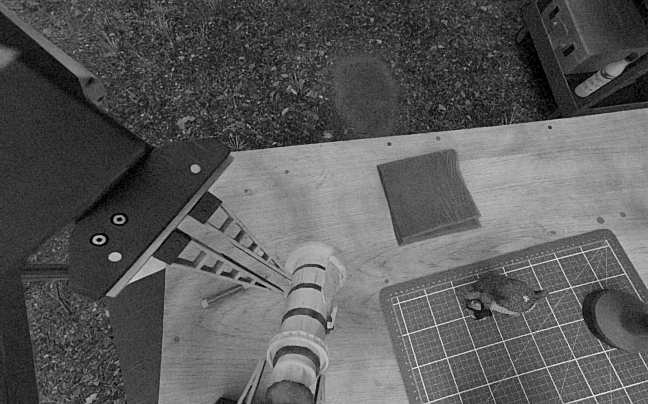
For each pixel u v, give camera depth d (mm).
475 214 459
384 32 1610
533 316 423
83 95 128
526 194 480
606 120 525
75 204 52
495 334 414
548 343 413
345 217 458
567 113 1300
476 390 393
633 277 444
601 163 500
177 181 159
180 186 161
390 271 436
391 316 416
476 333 413
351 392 389
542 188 484
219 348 398
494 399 391
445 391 391
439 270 439
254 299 418
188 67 1498
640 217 474
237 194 463
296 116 1436
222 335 403
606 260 450
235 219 190
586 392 398
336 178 476
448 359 402
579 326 421
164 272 964
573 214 472
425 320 416
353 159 487
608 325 400
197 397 381
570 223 468
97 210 140
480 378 397
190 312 410
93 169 52
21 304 419
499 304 344
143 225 152
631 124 524
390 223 458
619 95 1327
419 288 428
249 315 412
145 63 1454
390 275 435
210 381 387
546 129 517
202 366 392
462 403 388
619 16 1297
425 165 469
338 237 449
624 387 402
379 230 454
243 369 392
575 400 395
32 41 115
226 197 461
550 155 502
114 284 148
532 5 1437
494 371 400
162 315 926
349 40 1582
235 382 387
